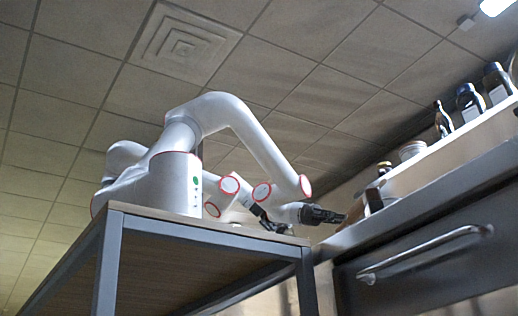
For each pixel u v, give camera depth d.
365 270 0.703
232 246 0.743
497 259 0.563
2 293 7.659
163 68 3.109
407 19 2.852
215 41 2.919
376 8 2.765
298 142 4.008
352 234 0.766
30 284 7.255
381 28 2.901
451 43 3.051
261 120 3.709
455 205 0.631
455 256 0.617
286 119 3.705
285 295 1.003
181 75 3.177
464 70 3.287
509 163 0.551
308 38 2.948
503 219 0.569
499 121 1.500
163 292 1.046
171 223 0.701
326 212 1.497
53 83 3.184
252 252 0.769
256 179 4.551
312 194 4.905
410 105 3.624
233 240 0.750
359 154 4.238
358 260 0.778
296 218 1.550
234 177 1.635
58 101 3.357
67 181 4.397
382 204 0.811
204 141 3.919
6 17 2.658
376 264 0.687
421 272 0.659
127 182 0.980
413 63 3.208
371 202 0.815
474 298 0.584
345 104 3.572
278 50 3.029
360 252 0.779
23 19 2.680
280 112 3.630
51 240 5.673
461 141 1.597
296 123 3.760
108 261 0.616
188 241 0.711
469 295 0.584
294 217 1.555
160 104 3.455
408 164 1.743
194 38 2.869
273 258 0.802
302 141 3.997
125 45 2.916
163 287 1.011
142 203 0.939
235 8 2.709
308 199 5.021
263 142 1.370
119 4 2.634
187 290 1.040
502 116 1.476
